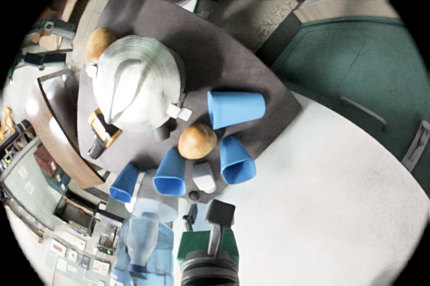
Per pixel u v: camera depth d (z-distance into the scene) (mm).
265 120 284
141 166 317
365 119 237
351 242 96
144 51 95
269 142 326
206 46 179
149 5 111
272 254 209
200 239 128
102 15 90
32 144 462
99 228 1694
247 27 711
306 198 218
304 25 627
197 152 238
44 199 675
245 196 377
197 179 298
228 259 96
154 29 143
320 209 180
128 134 255
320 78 451
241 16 650
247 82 228
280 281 151
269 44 802
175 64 114
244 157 214
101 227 1747
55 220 886
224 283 70
